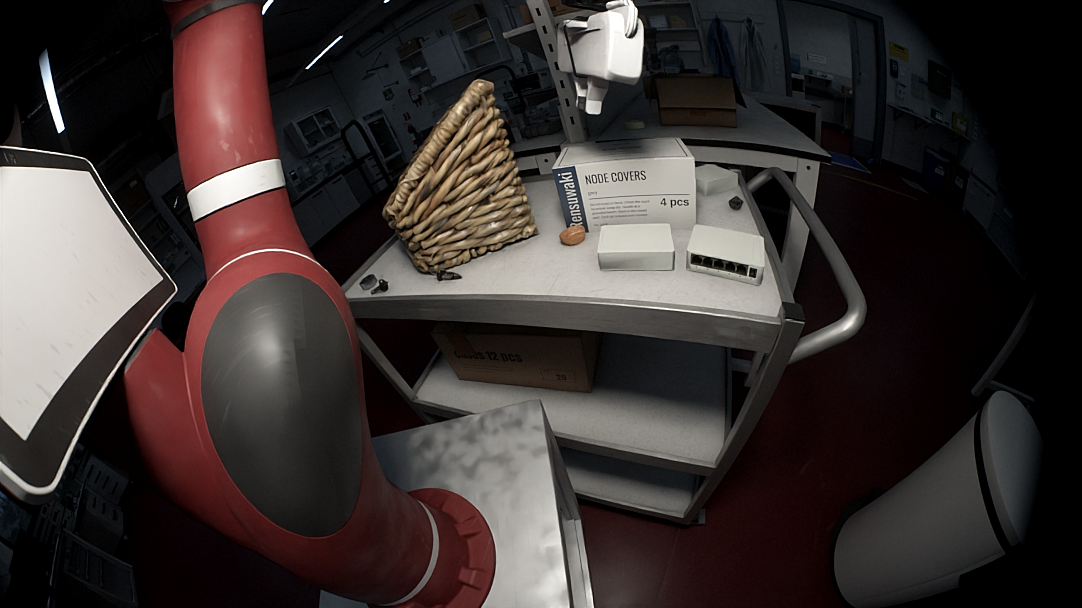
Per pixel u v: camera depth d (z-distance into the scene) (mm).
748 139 477
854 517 543
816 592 533
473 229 470
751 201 376
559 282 404
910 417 606
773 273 292
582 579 754
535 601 318
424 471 481
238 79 147
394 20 3147
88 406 60
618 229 393
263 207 227
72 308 62
